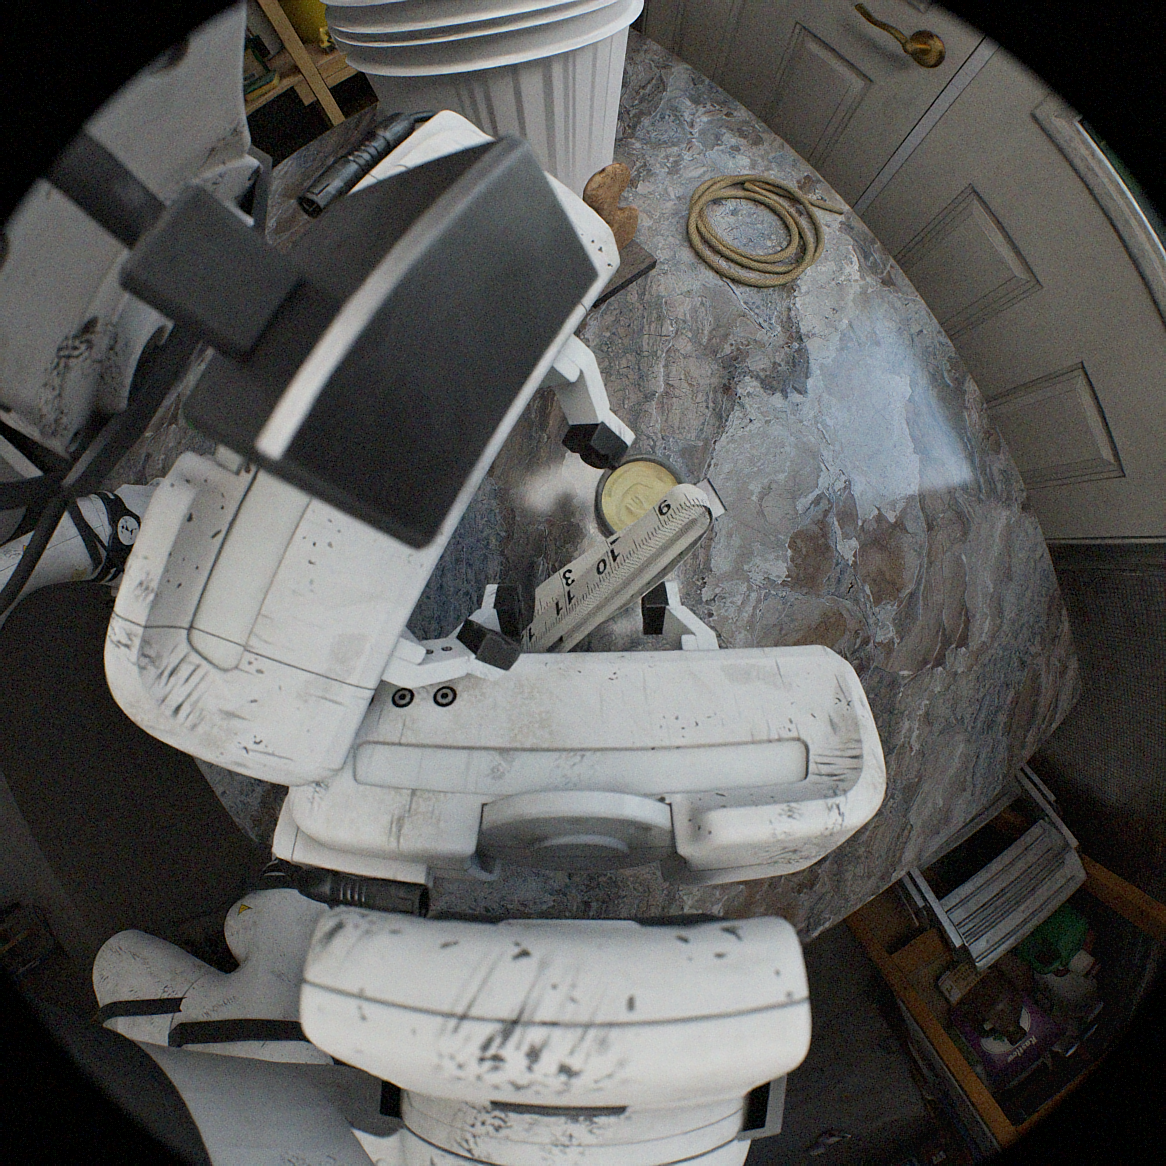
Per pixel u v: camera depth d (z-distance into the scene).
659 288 0.498
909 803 0.546
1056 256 0.348
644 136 0.476
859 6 0.245
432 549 0.123
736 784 0.129
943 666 0.531
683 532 0.168
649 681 0.154
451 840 0.117
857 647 0.529
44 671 1.288
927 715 0.536
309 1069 0.085
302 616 0.105
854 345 0.500
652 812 0.116
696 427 0.512
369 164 0.088
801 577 0.524
